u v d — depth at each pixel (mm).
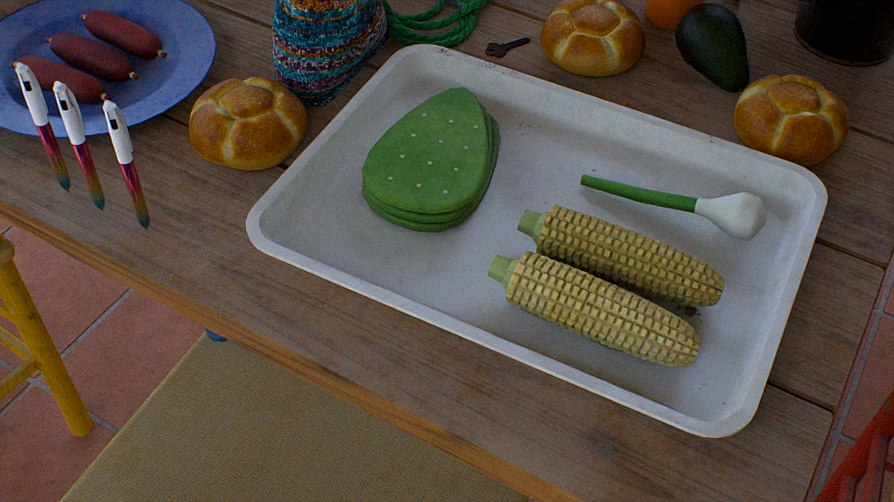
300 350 750
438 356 750
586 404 724
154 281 795
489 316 774
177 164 887
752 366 722
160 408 1043
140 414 1038
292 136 877
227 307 777
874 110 967
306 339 758
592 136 924
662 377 738
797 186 861
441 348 755
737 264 818
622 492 675
